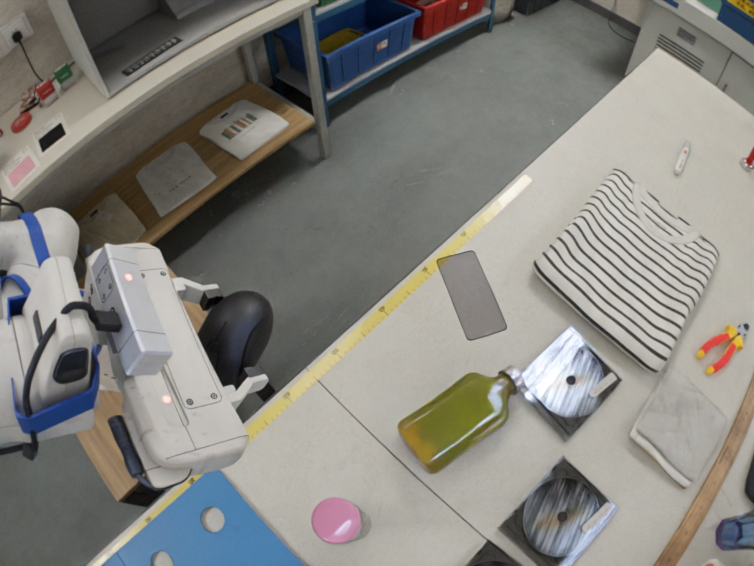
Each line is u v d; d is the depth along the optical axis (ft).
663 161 2.990
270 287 5.758
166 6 4.288
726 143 3.136
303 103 7.390
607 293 2.417
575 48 8.277
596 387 2.201
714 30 5.171
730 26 4.887
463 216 6.196
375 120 7.122
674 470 1.959
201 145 6.083
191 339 1.124
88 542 4.203
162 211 5.488
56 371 0.733
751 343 2.292
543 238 2.666
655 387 2.207
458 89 7.487
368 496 2.031
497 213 2.753
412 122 7.083
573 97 7.449
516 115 7.169
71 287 0.762
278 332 5.474
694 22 5.370
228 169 5.828
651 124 3.186
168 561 1.855
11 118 3.895
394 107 7.267
